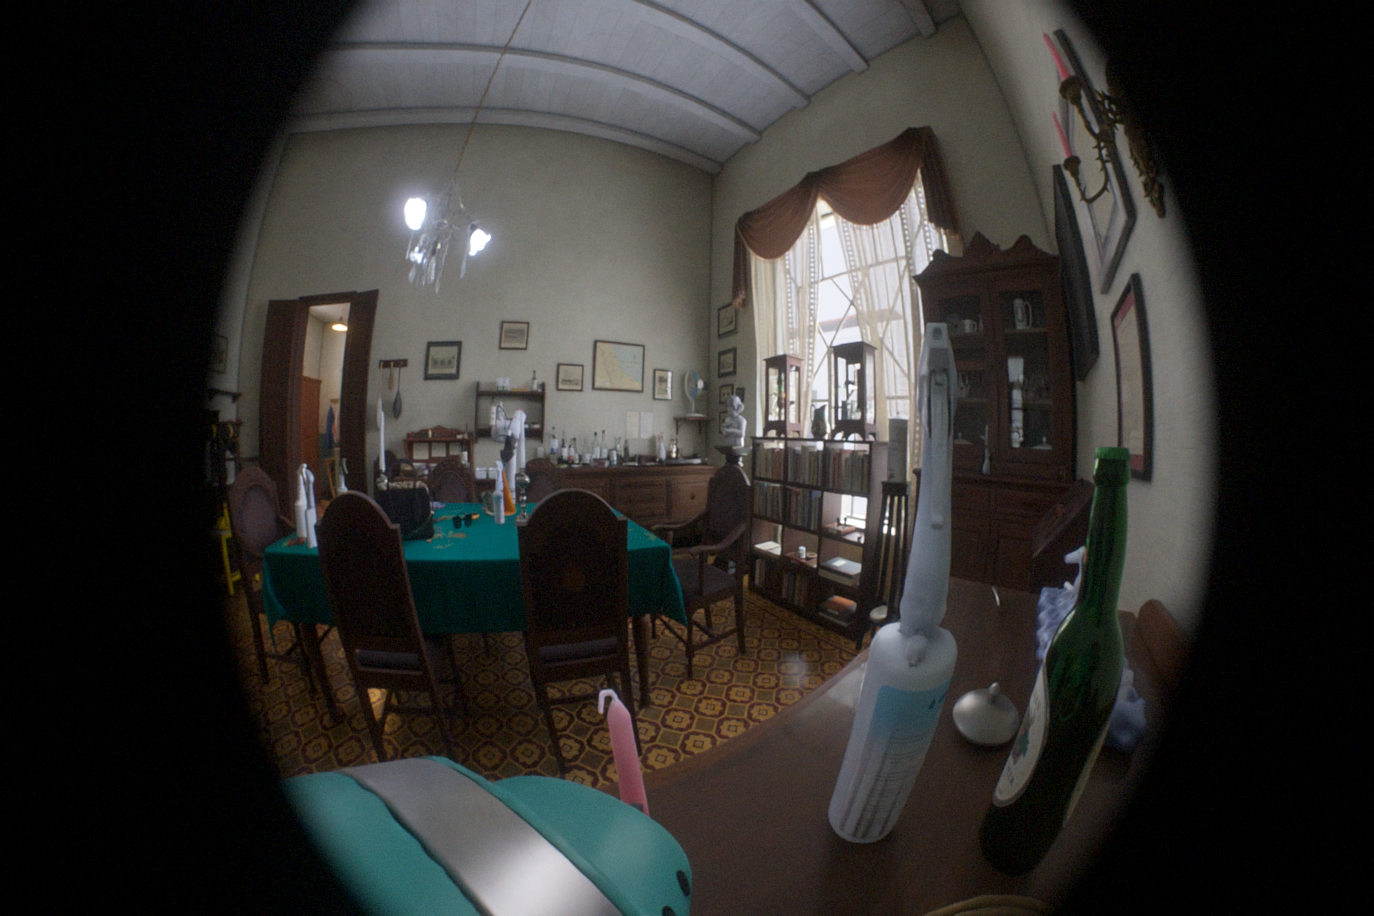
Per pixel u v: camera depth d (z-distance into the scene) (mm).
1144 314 191
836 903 97
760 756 242
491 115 2338
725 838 159
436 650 870
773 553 2842
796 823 167
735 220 4007
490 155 2622
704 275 4440
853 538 2207
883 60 1843
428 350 2531
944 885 80
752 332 3798
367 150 1528
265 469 1091
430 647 846
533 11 1371
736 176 3957
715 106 3071
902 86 1777
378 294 1993
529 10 1344
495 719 1144
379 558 629
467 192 2548
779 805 186
